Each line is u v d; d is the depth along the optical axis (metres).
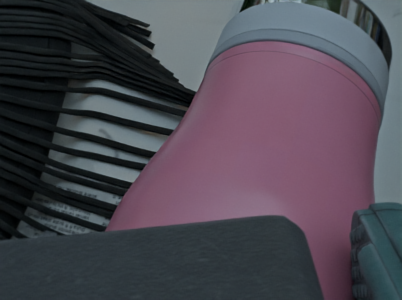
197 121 0.187
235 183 0.163
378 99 0.205
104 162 0.435
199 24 0.463
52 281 0.055
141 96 0.450
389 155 0.404
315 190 0.167
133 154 0.434
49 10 0.462
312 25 0.200
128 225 0.168
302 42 0.196
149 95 0.449
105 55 0.467
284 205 0.161
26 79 0.435
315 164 0.172
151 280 0.053
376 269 0.124
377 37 0.210
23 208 0.421
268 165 0.168
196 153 0.174
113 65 0.463
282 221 0.062
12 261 0.059
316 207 0.164
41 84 0.434
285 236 0.059
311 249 0.158
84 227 0.421
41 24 0.448
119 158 0.433
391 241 0.132
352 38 0.202
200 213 0.160
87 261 0.058
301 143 0.175
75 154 0.439
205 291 0.050
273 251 0.056
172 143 0.185
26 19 0.447
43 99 0.435
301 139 0.176
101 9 0.476
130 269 0.055
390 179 0.398
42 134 0.430
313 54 0.195
